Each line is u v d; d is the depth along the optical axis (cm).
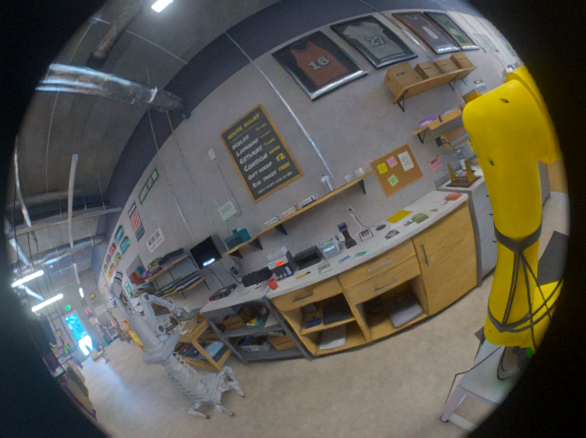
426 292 89.8
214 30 122.5
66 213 145.5
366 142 127.5
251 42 130.0
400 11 69.6
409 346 86.2
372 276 98.8
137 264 249.4
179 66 152.1
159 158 188.2
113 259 302.3
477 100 8.2
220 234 178.7
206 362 148.3
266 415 76.9
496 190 10.3
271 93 138.8
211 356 146.1
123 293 322.0
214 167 167.0
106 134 155.3
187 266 203.8
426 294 90.7
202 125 162.8
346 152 133.6
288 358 145.0
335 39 109.6
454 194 78.5
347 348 114.9
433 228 83.3
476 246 77.7
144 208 213.3
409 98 106.9
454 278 81.9
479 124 9.0
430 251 85.8
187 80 158.4
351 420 51.7
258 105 142.2
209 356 133.5
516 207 7.4
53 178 93.9
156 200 201.1
